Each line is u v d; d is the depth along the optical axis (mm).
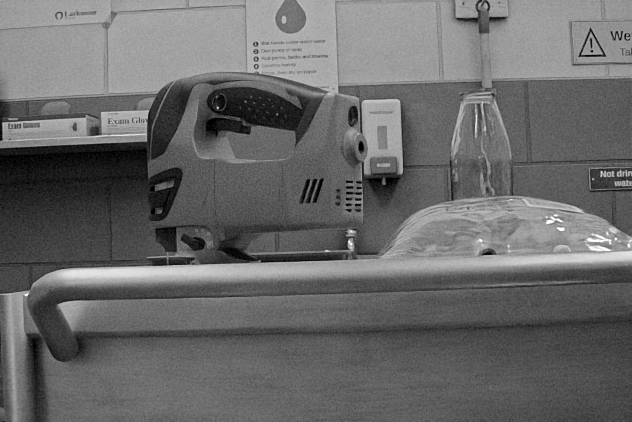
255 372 883
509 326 876
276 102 1074
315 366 881
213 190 1089
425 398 877
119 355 887
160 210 1130
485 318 854
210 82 1111
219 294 782
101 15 3199
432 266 774
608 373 872
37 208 3190
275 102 1074
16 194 3194
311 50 3171
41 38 3205
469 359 877
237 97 1096
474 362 876
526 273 770
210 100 1110
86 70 3197
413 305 857
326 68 3168
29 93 3202
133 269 785
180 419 884
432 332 878
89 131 3031
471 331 877
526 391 874
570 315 852
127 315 865
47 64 3202
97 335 867
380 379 879
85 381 887
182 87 1122
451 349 877
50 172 3192
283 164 1052
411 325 857
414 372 878
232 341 884
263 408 881
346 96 1052
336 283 776
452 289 781
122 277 781
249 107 1089
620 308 851
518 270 770
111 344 887
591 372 873
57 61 3201
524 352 875
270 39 3176
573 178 3136
